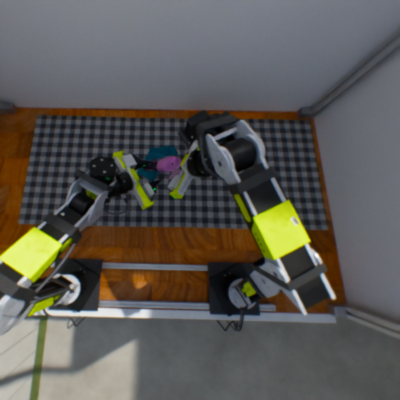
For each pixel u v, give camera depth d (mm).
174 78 733
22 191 823
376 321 588
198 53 634
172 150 857
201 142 335
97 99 852
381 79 622
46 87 791
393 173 585
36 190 823
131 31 572
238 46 609
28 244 349
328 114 815
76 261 729
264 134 874
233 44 603
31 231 364
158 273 747
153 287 736
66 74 727
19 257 332
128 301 708
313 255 300
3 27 569
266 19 534
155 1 499
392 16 520
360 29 553
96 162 428
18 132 886
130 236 779
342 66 668
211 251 764
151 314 718
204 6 507
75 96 838
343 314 679
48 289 469
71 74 726
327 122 819
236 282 636
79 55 651
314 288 296
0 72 725
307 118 888
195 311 719
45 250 349
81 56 654
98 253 765
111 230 784
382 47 588
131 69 699
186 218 792
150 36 585
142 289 735
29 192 821
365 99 669
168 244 771
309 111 859
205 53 634
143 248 768
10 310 314
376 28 549
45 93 824
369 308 643
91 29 569
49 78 747
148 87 779
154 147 864
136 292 732
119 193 503
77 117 900
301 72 695
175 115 900
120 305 704
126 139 873
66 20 547
